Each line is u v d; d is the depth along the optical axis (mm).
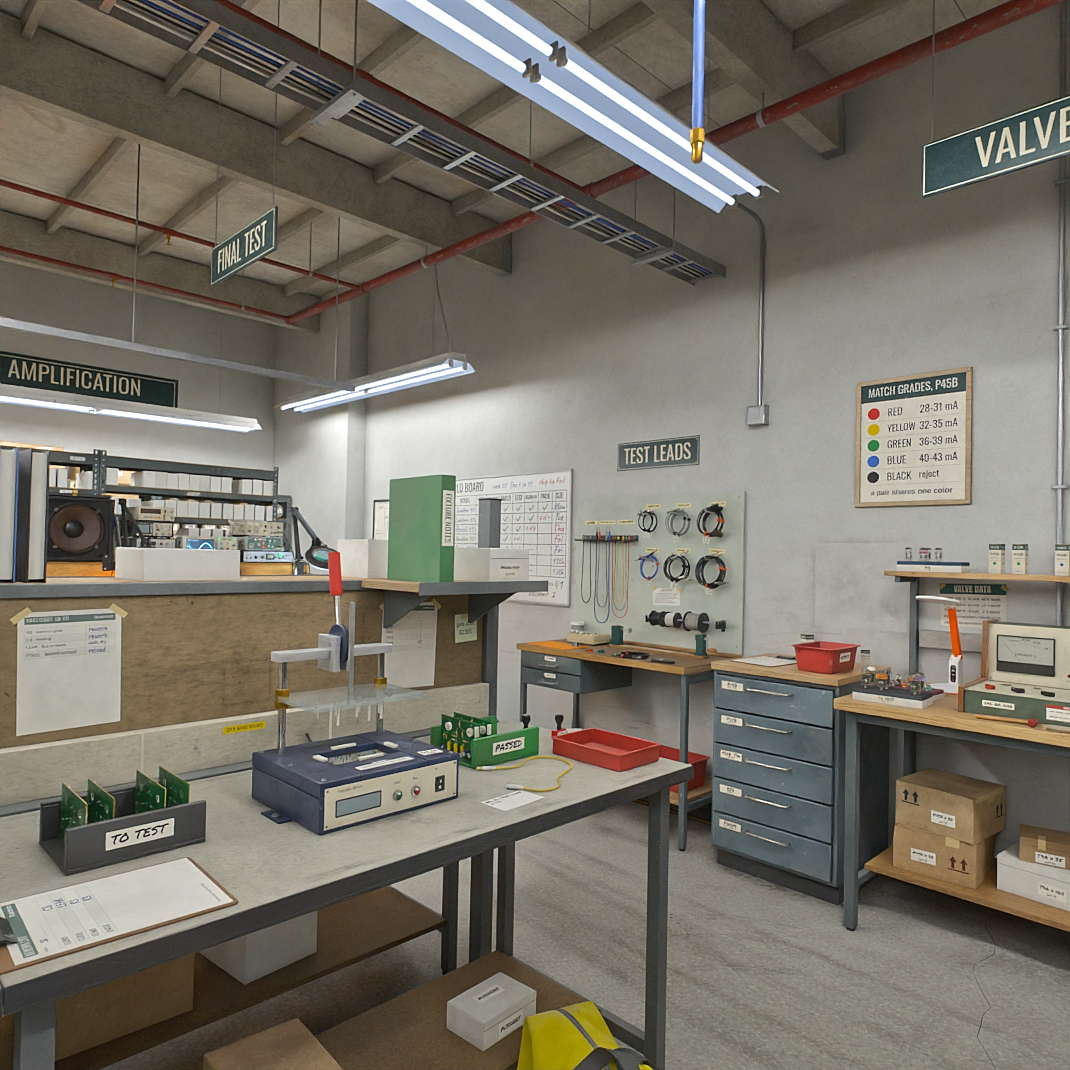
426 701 2318
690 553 4326
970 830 2879
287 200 5162
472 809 1618
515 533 5387
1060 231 3100
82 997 1887
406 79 3806
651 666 3845
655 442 4546
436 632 2391
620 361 4760
